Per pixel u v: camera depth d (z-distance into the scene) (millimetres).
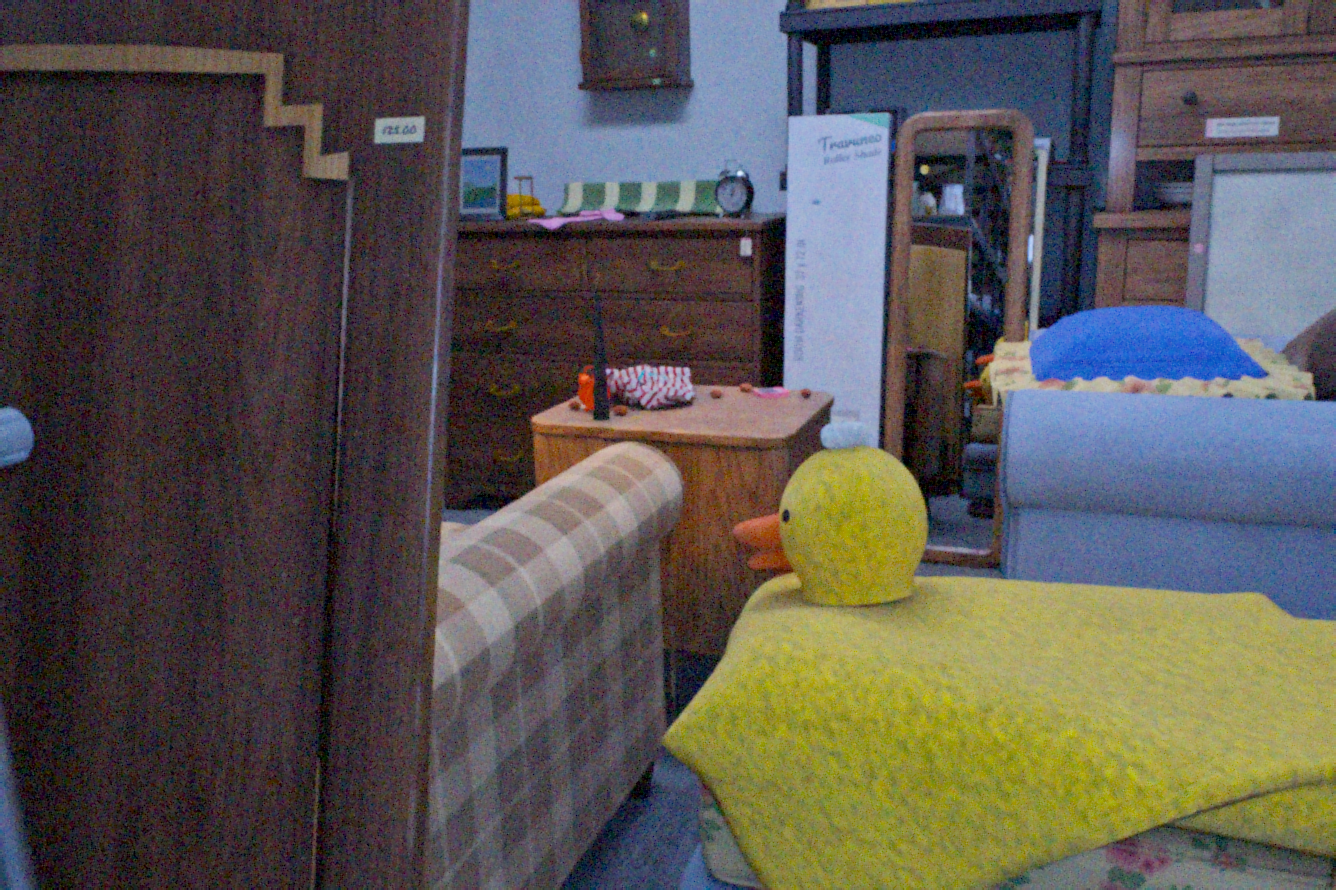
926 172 2670
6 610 996
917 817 990
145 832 939
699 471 1830
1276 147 2500
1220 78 2507
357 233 865
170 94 931
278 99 879
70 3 971
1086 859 990
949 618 1172
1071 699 981
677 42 3144
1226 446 1411
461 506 3320
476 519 3244
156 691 935
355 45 866
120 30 950
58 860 974
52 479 977
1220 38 2489
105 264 955
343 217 869
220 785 911
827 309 2781
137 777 942
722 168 3292
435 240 840
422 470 844
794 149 2743
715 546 1853
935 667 1032
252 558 900
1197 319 1712
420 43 845
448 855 1163
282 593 889
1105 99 2887
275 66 880
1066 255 2651
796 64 2765
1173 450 1430
